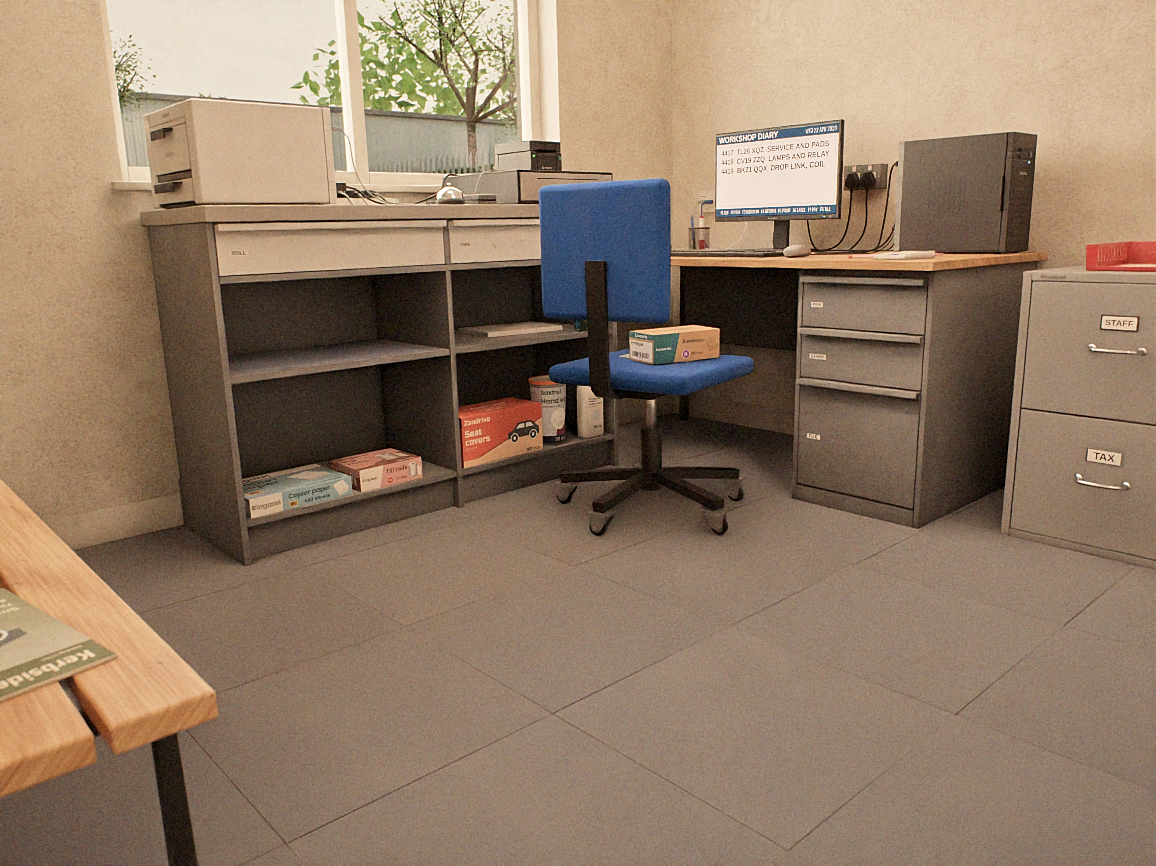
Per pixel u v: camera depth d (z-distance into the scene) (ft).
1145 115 8.279
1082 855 3.898
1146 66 8.205
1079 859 3.874
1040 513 7.637
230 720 5.181
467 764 4.701
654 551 7.727
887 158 10.244
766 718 5.067
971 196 8.730
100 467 8.167
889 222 10.361
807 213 10.139
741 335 11.882
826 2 10.470
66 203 7.654
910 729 4.915
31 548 3.800
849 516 8.518
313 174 7.607
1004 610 6.380
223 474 7.622
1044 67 8.851
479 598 6.830
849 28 10.314
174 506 8.653
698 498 8.162
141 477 8.425
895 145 10.146
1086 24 8.510
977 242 8.764
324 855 4.030
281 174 7.420
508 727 5.040
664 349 8.202
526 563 7.521
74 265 7.770
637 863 3.931
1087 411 7.216
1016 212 8.625
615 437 10.440
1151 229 8.404
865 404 8.296
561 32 10.958
